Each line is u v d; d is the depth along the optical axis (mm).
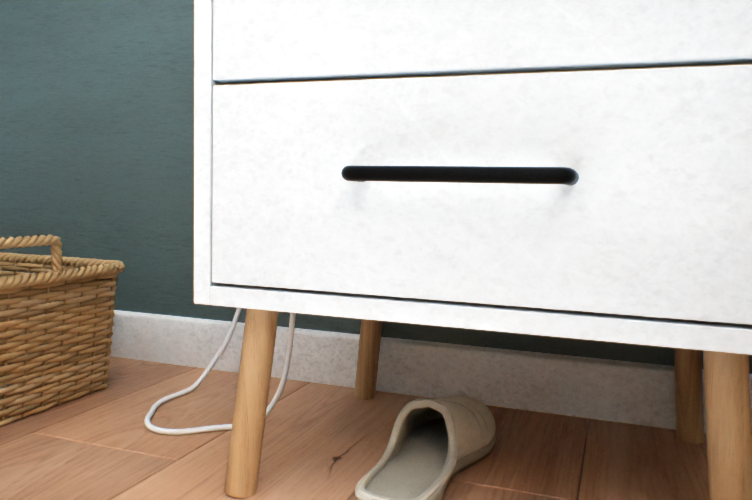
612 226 443
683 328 432
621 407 800
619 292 444
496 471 649
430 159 482
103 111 1047
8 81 1109
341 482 616
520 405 842
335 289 515
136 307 1051
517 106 459
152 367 999
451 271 483
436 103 478
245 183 536
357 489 560
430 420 746
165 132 1010
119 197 1048
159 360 1028
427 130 482
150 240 1033
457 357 865
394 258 497
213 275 552
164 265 1027
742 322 420
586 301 452
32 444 689
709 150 420
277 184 526
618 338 446
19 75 1100
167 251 1024
